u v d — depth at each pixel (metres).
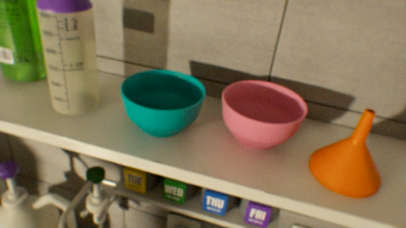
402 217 0.405
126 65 0.629
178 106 0.539
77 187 0.857
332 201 0.416
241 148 0.488
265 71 0.560
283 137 0.453
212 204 0.612
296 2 0.493
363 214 0.403
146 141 0.479
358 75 0.522
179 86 0.538
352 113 0.556
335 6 0.481
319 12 0.491
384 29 0.479
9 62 0.561
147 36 0.587
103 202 0.750
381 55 0.498
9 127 0.487
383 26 0.478
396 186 0.452
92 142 0.465
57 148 0.801
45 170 0.857
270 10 0.509
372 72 0.514
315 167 0.453
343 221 0.407
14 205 0.704
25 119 0.494
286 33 0.519
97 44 0.623
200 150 0.474
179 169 0.438
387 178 0.464
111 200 0.782
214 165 0.450
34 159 0.846
